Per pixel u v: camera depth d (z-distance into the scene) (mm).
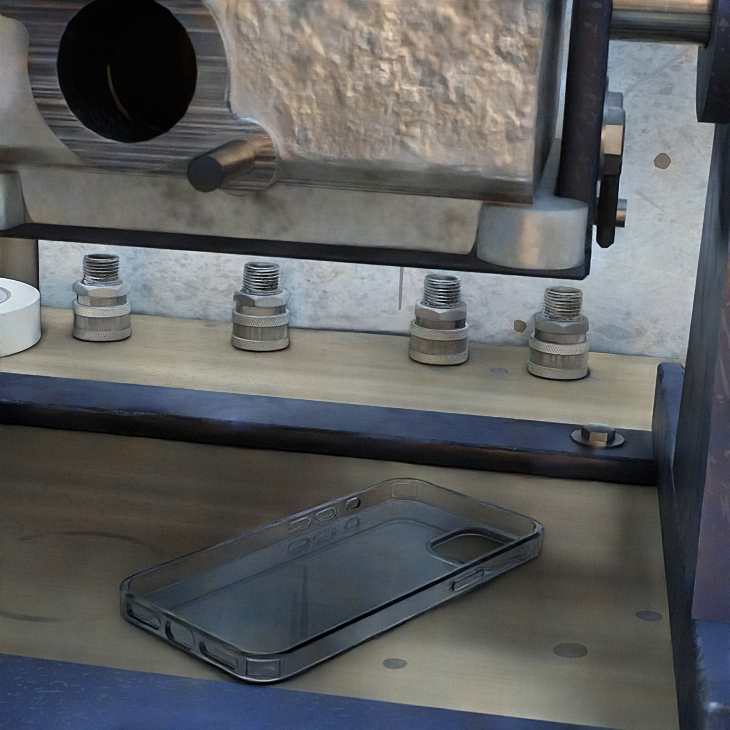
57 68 321
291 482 585
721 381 366
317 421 626
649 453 603
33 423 637
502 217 323
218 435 624
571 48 349
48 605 464
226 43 314
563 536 540
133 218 348
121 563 499
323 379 732
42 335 793
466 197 329
